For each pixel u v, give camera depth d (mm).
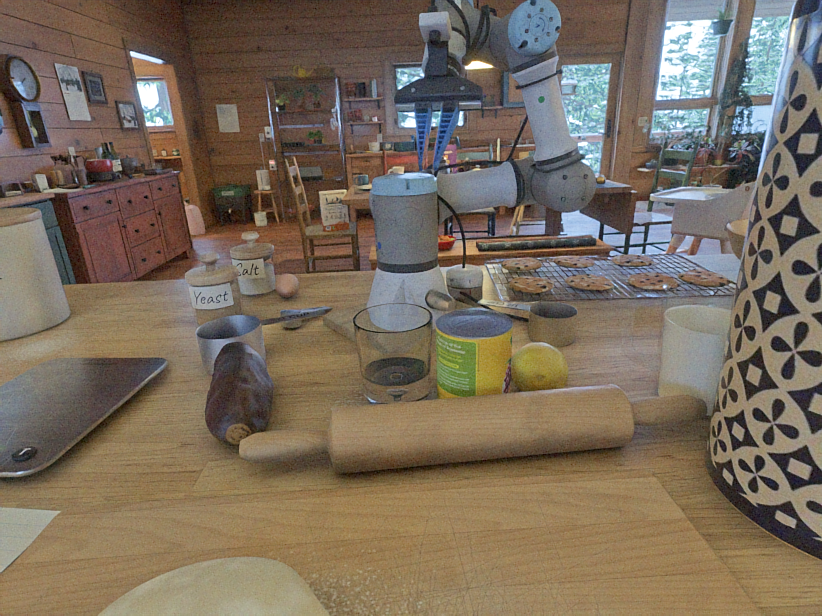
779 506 333
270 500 365
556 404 417
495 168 777
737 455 358
